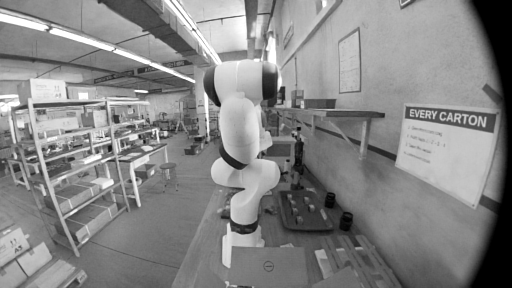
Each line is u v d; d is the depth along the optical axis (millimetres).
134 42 4127
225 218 853
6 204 2161
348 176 793
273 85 385
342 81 822
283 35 2174
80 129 1622
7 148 4696
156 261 1417
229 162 505
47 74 5164
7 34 2048
